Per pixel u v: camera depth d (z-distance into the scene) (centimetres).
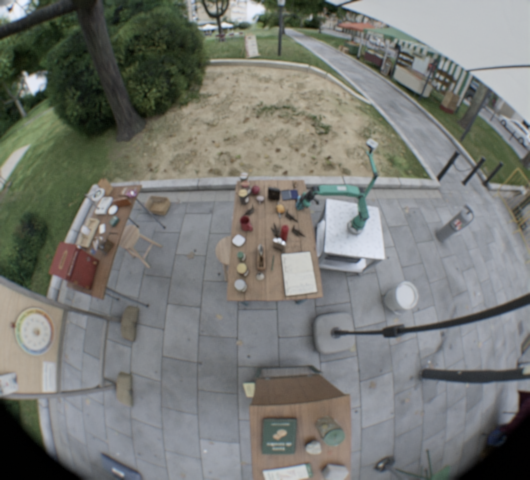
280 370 121.6
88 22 127.5
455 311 150.3
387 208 253.0
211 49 670.8
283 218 154.8
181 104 383.9
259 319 168.9
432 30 35.8
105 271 115.5
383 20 44.6
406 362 126.8
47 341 53.1
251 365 139.6
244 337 157.1
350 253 155.6
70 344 114.3
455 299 160.1
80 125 294.5
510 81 28.3
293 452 34.5
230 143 307.5
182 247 215.0
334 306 175.6
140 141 320.5
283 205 162.7
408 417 82.5
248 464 65.9
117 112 285.5
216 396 116.8
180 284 187.2
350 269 186.8
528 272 145.4
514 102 35.0
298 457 33.1
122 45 253.4
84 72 232.8
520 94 27.5
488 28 16.1
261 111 351.7
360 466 52.3
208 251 213.4
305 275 125.2
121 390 96.1
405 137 360.9
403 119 446.7
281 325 165.2
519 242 191.5
